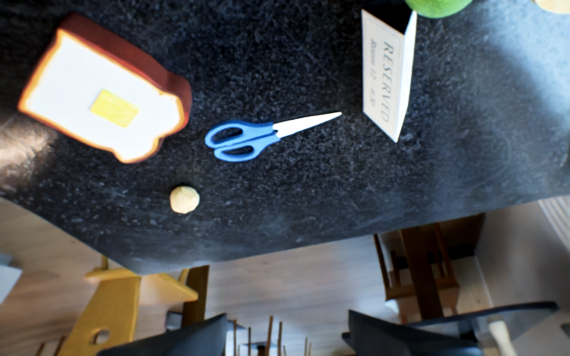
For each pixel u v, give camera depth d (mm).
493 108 335
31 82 257
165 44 267
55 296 2957
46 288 2784
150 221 482
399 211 490
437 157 395
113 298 1352
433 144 376
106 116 287
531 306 1026
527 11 254
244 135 345
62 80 257
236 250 569
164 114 294
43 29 249
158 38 262
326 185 431
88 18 243
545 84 312
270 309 3390
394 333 134
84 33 233
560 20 263
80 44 234
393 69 252
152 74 267
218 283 2760
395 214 496
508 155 397
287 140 361
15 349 4376
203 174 402
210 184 418
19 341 4103
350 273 2708
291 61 285
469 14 254
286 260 2454
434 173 420
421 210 490
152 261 591
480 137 370
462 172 421
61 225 484
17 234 2012
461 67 295
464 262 2295
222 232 517
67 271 2502
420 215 502
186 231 510
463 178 431
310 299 3190
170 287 1522
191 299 1664
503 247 1705
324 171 407
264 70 291
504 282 1786
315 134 356
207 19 252
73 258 2315
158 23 252
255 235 530
